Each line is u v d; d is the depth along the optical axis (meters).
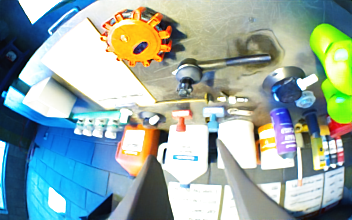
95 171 0.726
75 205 0.619
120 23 0.121
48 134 1.093
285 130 0.283
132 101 0.377
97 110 0.484
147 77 0.272
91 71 0.248
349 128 0.174
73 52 0.186
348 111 0.104
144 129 0.570
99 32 0.154
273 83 0.212
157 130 0.612
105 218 0.459
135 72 0.258
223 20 0.130
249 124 0.432
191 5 0.115
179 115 0.406
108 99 0.376
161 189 0.061
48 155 0.934
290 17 0.087
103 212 0.506
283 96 0.204
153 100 0.363
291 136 0.267
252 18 0.114
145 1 0.110
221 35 0.155
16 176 0.777
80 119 0.530
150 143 0.547
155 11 0.127
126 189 0.628
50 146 0.983
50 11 0.091
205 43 0.175
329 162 0.304
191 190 0.556
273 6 0.083
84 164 0.772
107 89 0.320
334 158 0.299
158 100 0.368
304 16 0.072
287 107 0.311
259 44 0.153
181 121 0.401
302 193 0.370
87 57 0.205
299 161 0.392
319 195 0.310
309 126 0.290
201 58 0.207
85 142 0.867
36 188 0.769
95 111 0.498
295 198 0.374
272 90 0.223
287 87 0.189
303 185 0.390
